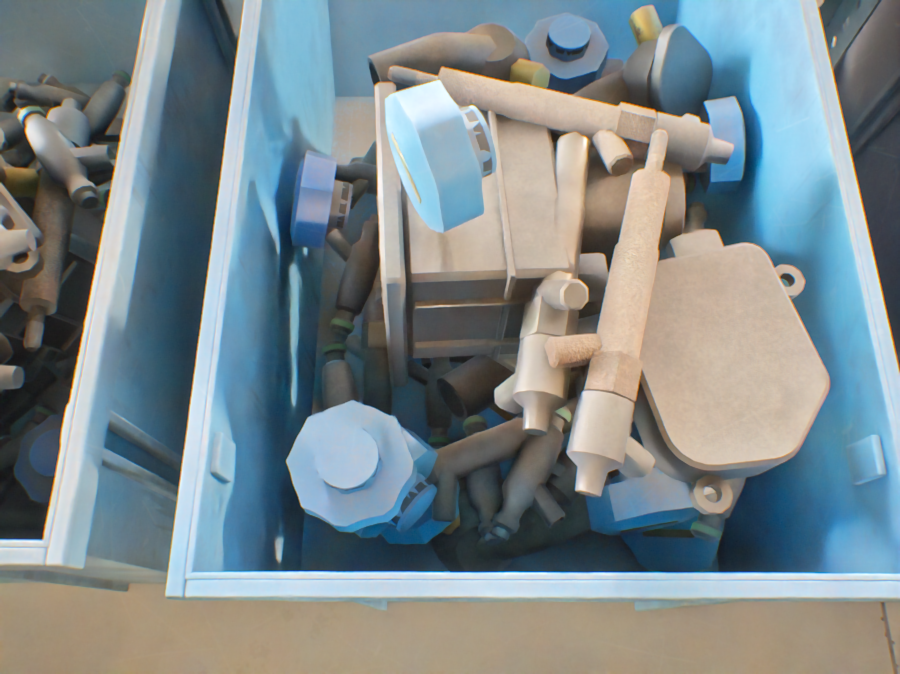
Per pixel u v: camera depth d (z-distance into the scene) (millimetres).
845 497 350
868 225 591
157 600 508
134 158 358
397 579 290
